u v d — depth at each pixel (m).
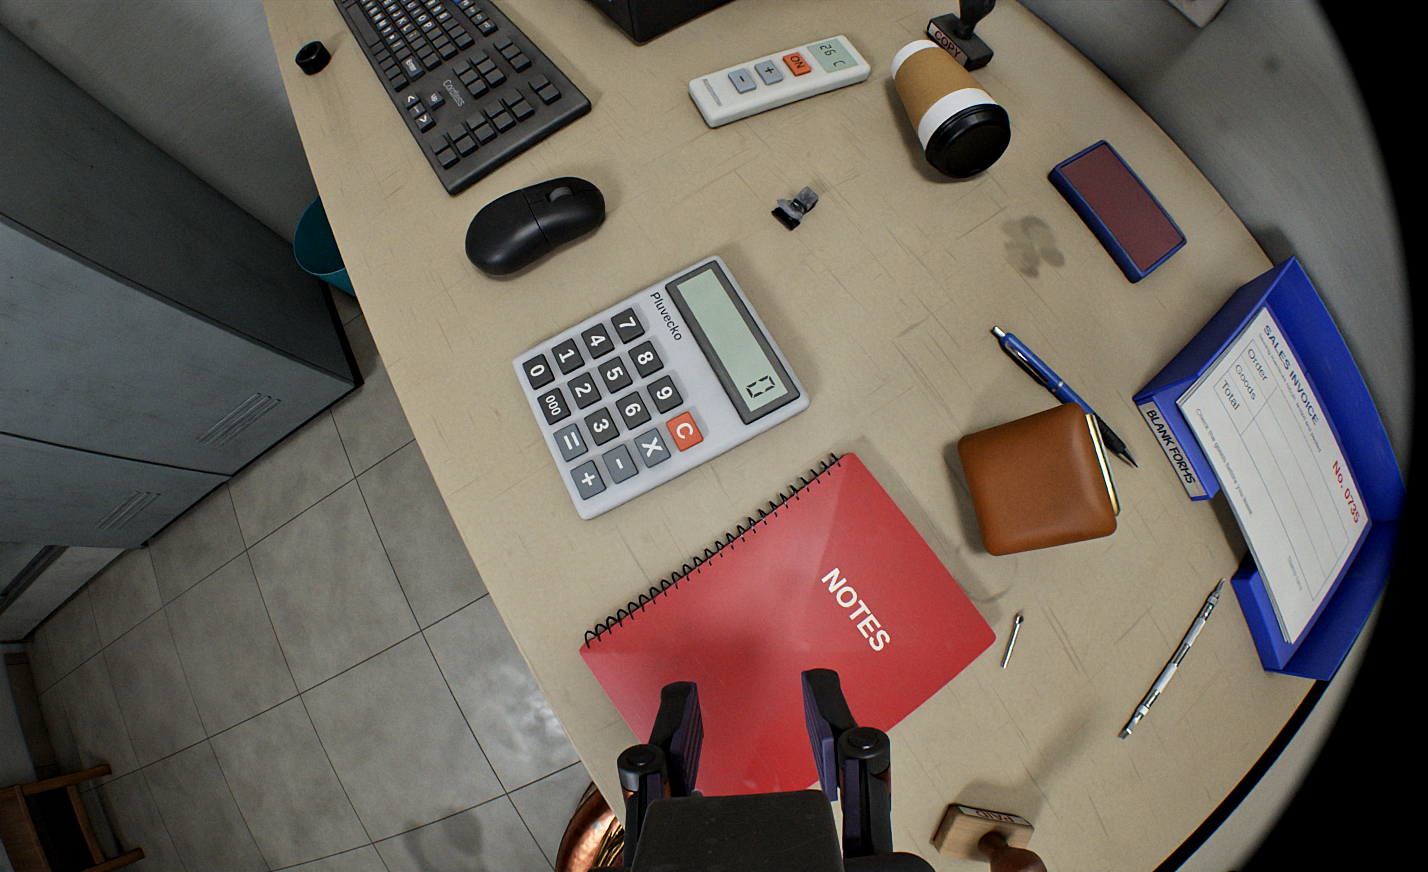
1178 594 0.244
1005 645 0.264
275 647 1.103
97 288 0.580
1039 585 0.269
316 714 1.041
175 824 1.000
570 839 0.738
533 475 0.346
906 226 0.348
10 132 0.456
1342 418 0.210
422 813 0.942
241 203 1.063
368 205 0.440
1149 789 0.209
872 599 0.278
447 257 0.408
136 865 0.970
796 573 0.290
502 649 1.021
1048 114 0.353
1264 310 0.252
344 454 1.209
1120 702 0.235
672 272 0.369
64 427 0.716
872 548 0.286
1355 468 0.202
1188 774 0.203
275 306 1.010
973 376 0.312
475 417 0.365
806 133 0.383
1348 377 0.198
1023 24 0.381
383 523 1.142
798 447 0.321
